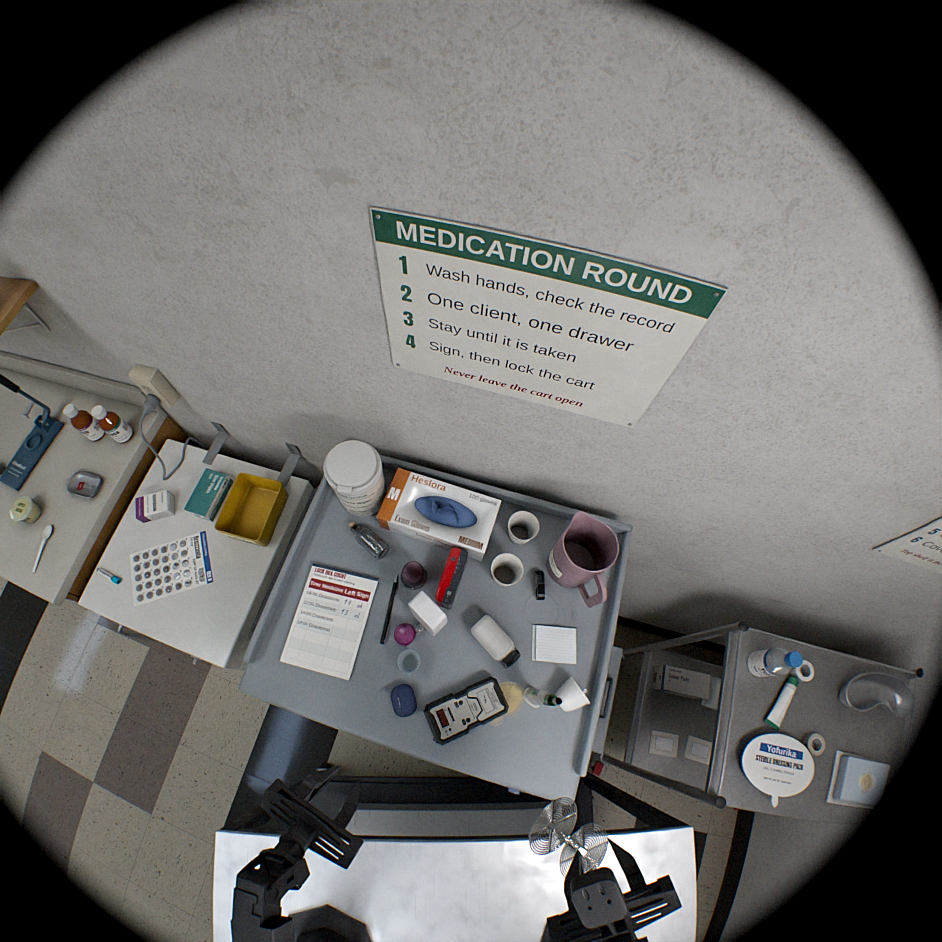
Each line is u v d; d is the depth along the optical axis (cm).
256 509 126.0
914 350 44.5
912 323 41.8
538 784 83.6
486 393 80.1
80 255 76.7
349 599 96.7
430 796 152.3
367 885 83.9
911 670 102.4
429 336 70.4
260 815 103.5
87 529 118.4
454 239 53.4
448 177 47.1
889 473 63.7
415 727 87.8
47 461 126.7
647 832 87.0
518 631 94.8
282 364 91.9
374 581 98.1
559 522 104.0
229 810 167.8
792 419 62.0
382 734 87.3
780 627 142.0
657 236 45.8
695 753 146.0
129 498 130.6
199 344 94.3
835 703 102.6
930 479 60.7
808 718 101.6
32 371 134.9
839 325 46.5
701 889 154.4
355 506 98.3
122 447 128.2
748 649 108.6
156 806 167.3
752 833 152.8
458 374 76.6
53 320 103.2
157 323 91.3
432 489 99.8
